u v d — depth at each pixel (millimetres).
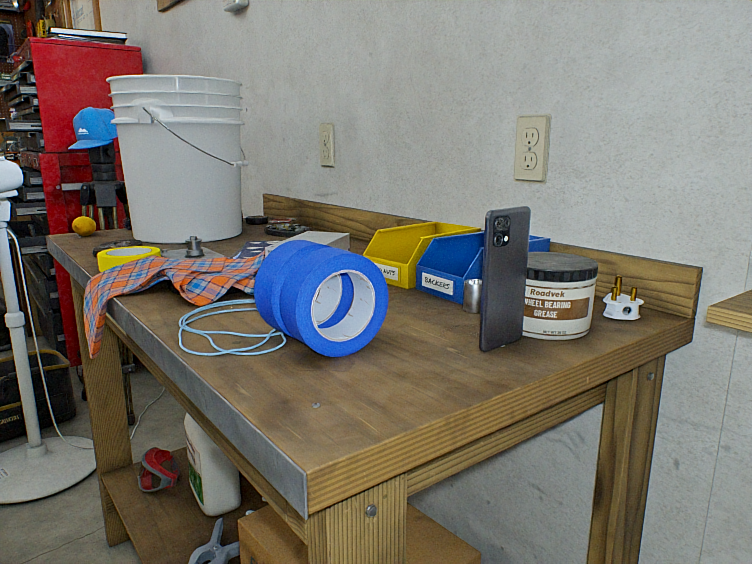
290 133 1599
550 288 663
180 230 1291
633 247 834
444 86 1093
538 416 706
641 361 698
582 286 667
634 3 781
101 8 3029
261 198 1810
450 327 727
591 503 962
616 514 812
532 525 1078
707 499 802
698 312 773
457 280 826
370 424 481
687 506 827
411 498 1387
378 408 509
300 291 584
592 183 872
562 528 1021
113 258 1004
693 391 795
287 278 614
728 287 738
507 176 1002
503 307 644
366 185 1345
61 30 2319
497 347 654
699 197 750
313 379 570
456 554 970
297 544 994
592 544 852
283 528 1035
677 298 771
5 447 2128
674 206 778
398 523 529
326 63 1403
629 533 850
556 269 660
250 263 938
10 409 2131
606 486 817
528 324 686
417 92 1156
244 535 1045
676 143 764
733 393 753
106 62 2387
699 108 734
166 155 1241
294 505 432
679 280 765
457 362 614
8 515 1745
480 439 642
